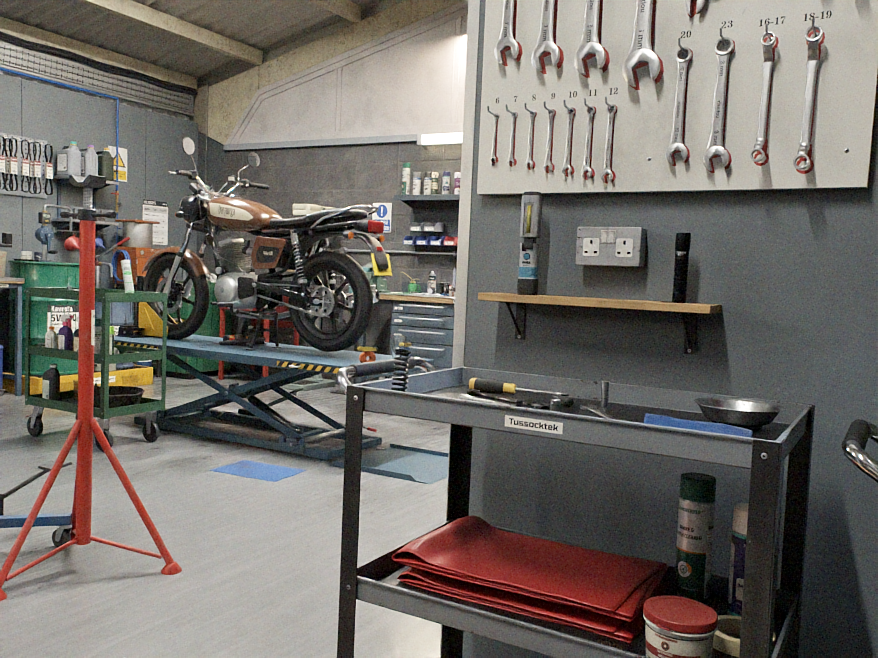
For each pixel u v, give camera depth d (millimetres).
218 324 7663
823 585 1623
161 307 5361
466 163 1984
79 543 2783
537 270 1842
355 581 1468
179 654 2225
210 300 7554
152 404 4723
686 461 1747
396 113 7046
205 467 4253
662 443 1184
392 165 7081
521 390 1682
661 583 1611
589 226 1834
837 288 1587
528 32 1858
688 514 1500
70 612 2465
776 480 1101
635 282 1786
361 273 4580
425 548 1563
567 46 1812
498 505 1980
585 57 1770
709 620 1241
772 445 1102
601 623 1382
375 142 7111
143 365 7333
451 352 6066
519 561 1571
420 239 6833
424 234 6932
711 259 1703
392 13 7012
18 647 2239
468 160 1980
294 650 2271
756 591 1120
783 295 1636
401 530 3349
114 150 7403
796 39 1580
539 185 1859
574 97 1809
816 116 1567
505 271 1945
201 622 2425
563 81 1820
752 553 1121
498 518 1982
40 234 6230
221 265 5211
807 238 1610
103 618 2431
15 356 6167
